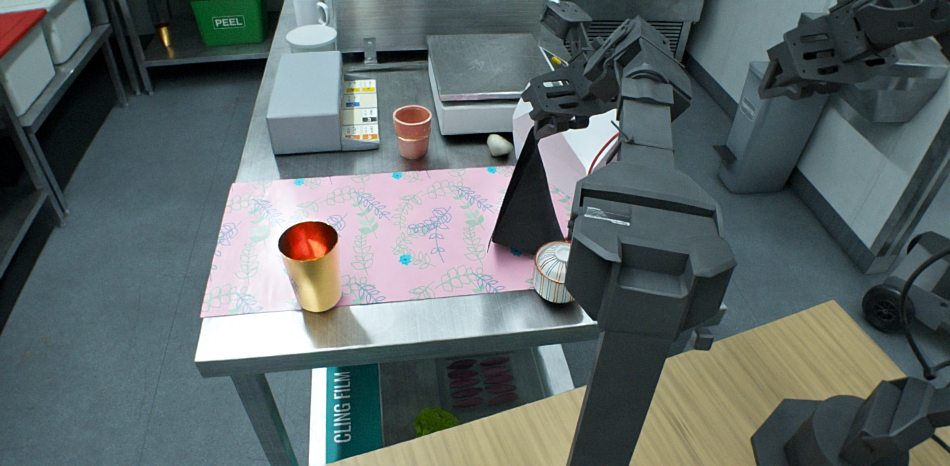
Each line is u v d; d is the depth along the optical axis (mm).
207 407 1672
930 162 1872
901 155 2001
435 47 1233
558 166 1013
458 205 1000
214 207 2343
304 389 1741
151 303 1950
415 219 968
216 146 2667
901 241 2134
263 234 923
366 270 876
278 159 1078
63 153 2586
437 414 1338
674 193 402
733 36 3001
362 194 1010
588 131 1098
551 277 806
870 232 2191
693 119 3069
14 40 1888
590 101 687
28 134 1975
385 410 1483
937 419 540
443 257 905
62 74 2246
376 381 1401
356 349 774
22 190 2062
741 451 714
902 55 1830
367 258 895
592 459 404
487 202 1010
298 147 1083
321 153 1098
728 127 3032
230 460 1555
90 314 1895
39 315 1875
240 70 3241
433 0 1338
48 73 2179
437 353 808
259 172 1046
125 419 1618
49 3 2140
